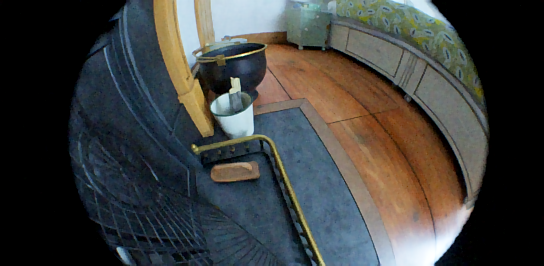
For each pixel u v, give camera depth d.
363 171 0.315
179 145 0.233
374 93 0.586
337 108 0.482
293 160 0.343
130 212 0.064
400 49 0.434
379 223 0.211
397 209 0.224
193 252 0.152
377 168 0.317
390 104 0.531
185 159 0.276
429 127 0.434
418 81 0.420
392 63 0.550
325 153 0.356
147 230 0.074
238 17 0.869
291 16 0.882
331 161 0.339
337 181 0.301
